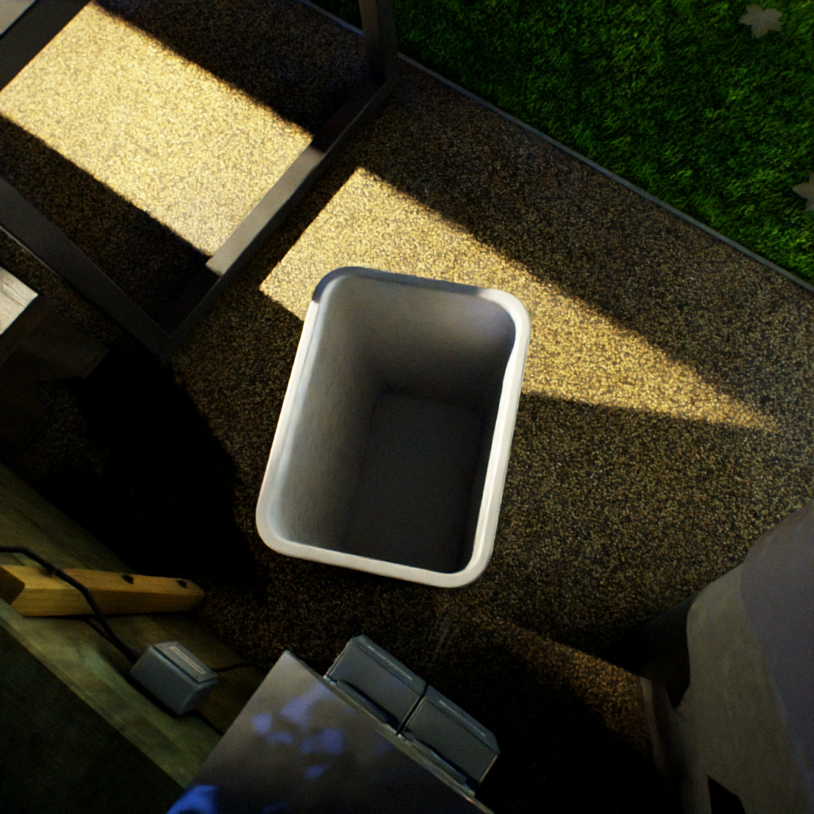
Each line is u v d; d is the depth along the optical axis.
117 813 0.670
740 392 1.426
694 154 1.586
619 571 1.343
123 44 1.720
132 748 0.685
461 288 0.966
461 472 1.401
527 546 1.363
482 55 1.680
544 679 1.298
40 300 1.055
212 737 0.891
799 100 1.611
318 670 1.319
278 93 1.664
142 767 0.680
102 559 1.287
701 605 0.881
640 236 1.526
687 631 0.931
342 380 1.154
